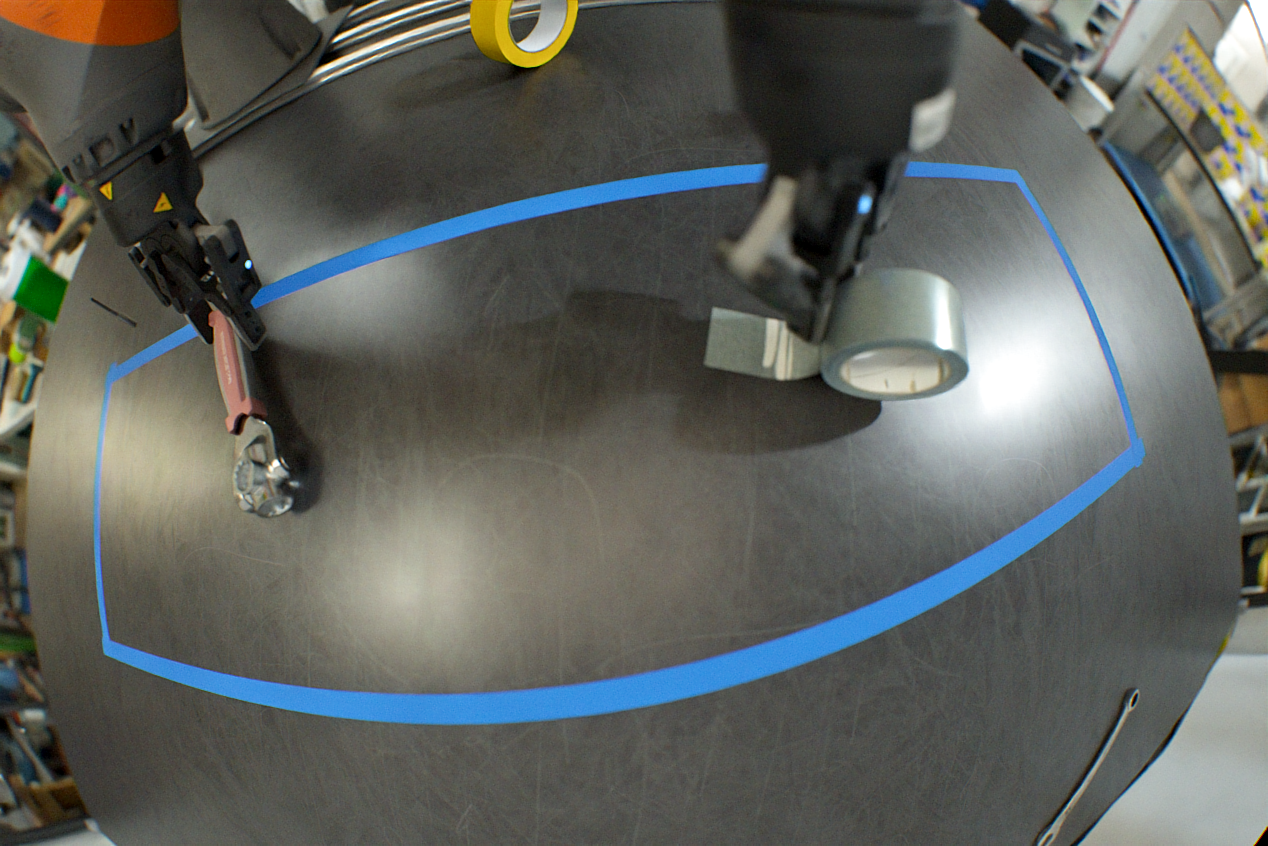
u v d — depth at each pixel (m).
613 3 0.394
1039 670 0.171
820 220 0.133
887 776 0.163
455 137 0.319
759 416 0.237
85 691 0.140
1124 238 0.295
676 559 0.215
